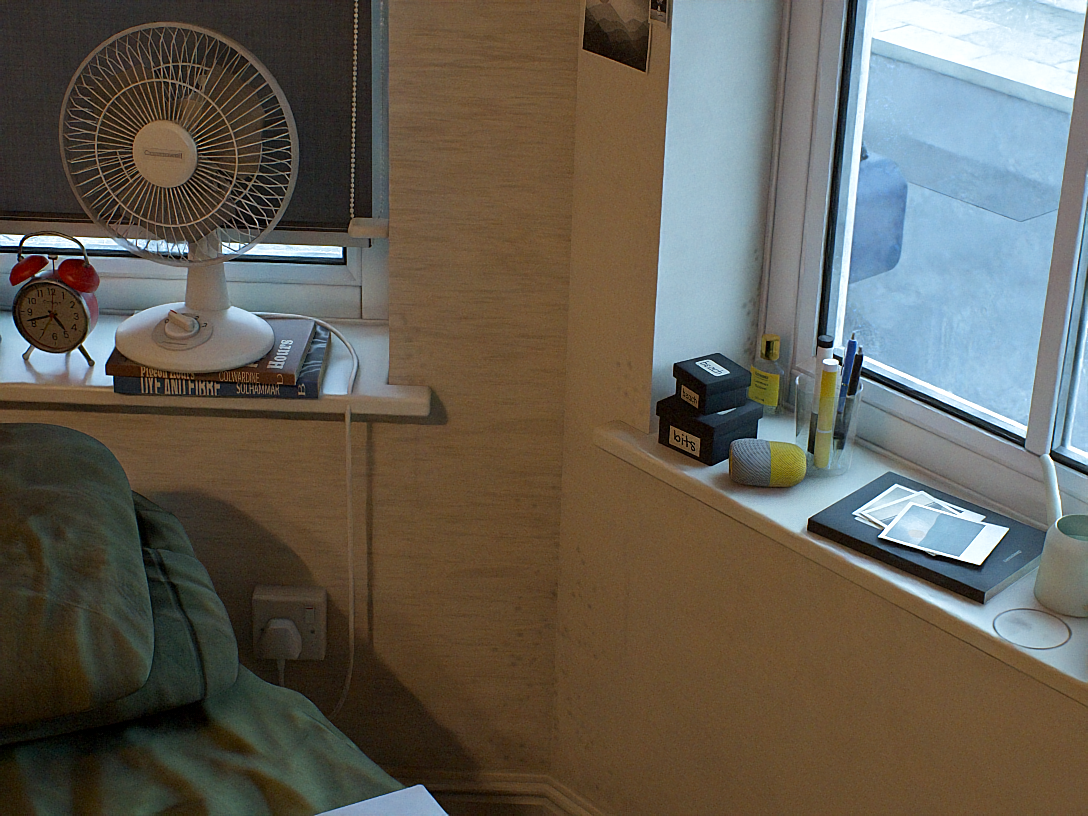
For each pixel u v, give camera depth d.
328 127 2.498
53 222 2.552
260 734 2.098
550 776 2.730
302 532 2.597
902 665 2.205
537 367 2.495
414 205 2.412
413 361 2.495
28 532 2.038
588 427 2.493
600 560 2.543
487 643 2.659
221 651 2.123
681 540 2.420
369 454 2.549
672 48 2.222
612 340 2.418
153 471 2.566
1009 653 2.031
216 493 2.577
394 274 2.449
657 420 2.415
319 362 2.499
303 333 2.536
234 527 2.597
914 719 2.213
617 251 2.370
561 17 2.315
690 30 2.231
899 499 2.249
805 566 2.276
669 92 2.242
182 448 2.552
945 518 2.211
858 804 2.313
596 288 2.415
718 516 2.361
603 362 2.440
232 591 2.635
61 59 2.470
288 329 2.545
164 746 2.076
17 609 1.959
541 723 2.708
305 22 2.445
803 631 2.306
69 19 2.450
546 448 2.540
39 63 2.473
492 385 2.506
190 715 2.124
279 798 2.006
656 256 2.324
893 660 2.213
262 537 2.602
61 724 2.044
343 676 2.685
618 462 2.468
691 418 2.334
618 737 2.610
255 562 2.617
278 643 2.599
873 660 2.235
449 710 2.703
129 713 2.071
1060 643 2.034
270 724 2.116
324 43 2.455
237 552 2.611
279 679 2.633
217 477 2.568
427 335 2.481
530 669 2.674
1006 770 2.133
